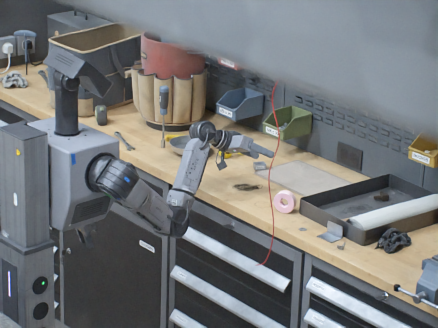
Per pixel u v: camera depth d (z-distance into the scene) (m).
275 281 3.998
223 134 4.122
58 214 3.845
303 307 3.950
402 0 0.147
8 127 3.791
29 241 3.829
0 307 3.988
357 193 4.190
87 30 4.998
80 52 4.739
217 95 4.900
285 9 0.162
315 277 3.879
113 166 3.751
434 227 3.981
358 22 0.153
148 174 4.449
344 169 4.420
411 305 3.584
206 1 0.174
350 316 3.793
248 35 0.169
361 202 4.143
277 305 4.050
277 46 0.165
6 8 5.323
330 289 3.820
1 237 3.891
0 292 3.967
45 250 3.863
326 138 4.478
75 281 4.993
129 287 4.700
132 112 4.913
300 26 0.161
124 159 4.523
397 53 0.149
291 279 3.969
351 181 4.318
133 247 4.623
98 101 4.843
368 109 0.155
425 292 3.421
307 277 3.905
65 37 4.920
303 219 4.008
